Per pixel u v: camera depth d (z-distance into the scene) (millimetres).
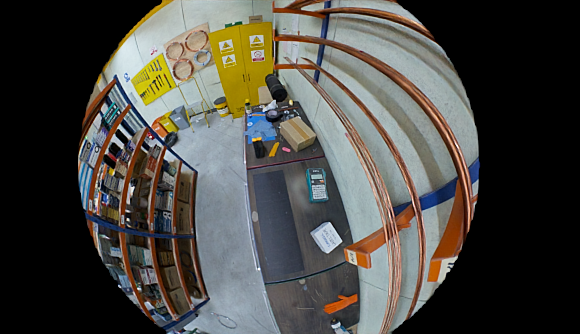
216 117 2422
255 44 1145
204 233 1315
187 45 939
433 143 121
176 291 426
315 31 419
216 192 1614
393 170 288
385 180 329
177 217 1057
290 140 796
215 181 1696
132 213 579
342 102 496
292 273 462
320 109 740
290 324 259
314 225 590
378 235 155
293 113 1013
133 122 1533
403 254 184
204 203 1525
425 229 127
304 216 615
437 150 110
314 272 458
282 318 293
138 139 613
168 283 417
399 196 261
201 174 1747
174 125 2118
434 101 81
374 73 250
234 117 2340
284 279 445
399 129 236
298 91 1062
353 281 394
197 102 1948
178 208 1126
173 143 2040
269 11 812
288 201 656
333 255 499
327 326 211
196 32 794
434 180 124
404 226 132
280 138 870
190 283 763
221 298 831
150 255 431
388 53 147
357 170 496
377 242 148
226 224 1404
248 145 841
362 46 225
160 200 947
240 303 826
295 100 1224
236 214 1476
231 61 1307
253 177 724
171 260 673
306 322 262
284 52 1114
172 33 541
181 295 441
